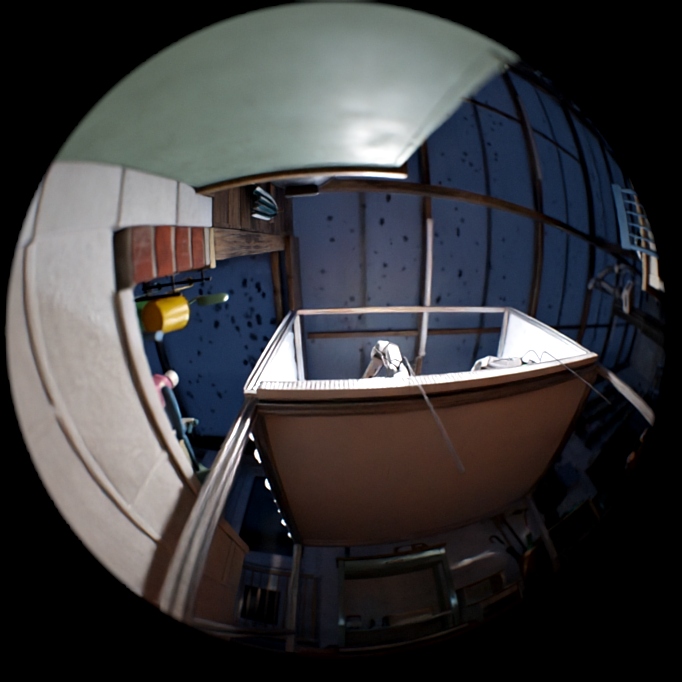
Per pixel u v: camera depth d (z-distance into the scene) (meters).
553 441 0.824
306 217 1.948
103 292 0.254
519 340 1.454
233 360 2.059
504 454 0.808
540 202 1.657
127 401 0.302
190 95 0.120
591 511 0.575
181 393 2.210
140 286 1.803
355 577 1.011
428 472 0.809
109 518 0.150
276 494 0.803
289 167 0.462
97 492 0.155
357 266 2.109
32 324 0.096
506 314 1.572
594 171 1.299
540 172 1.477
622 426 0.978
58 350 0.153
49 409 0.114
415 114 0.215
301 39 0.075
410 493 0.854
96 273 0.232
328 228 1.986
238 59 0.087
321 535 0.990
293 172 0.482
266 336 1.977
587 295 2.078
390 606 0.755
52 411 0.119
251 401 0.679
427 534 0.975
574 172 1.454
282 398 0.682
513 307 2.230
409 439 0.745
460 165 1.712
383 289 2.184
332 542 1.002
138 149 0.182
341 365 2.469
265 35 0.061
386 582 0.989
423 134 0.279
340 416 0.710
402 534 1.009
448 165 1.724
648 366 1.674
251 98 0.167
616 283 1.957
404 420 0.718
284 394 0.659
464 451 0.779
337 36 0.073
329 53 0.100
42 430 0.086
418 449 0.762
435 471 0.809
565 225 1.576
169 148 0.227
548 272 2.055
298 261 2.006
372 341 2.372
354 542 0.998
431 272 1.979
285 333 1.187
